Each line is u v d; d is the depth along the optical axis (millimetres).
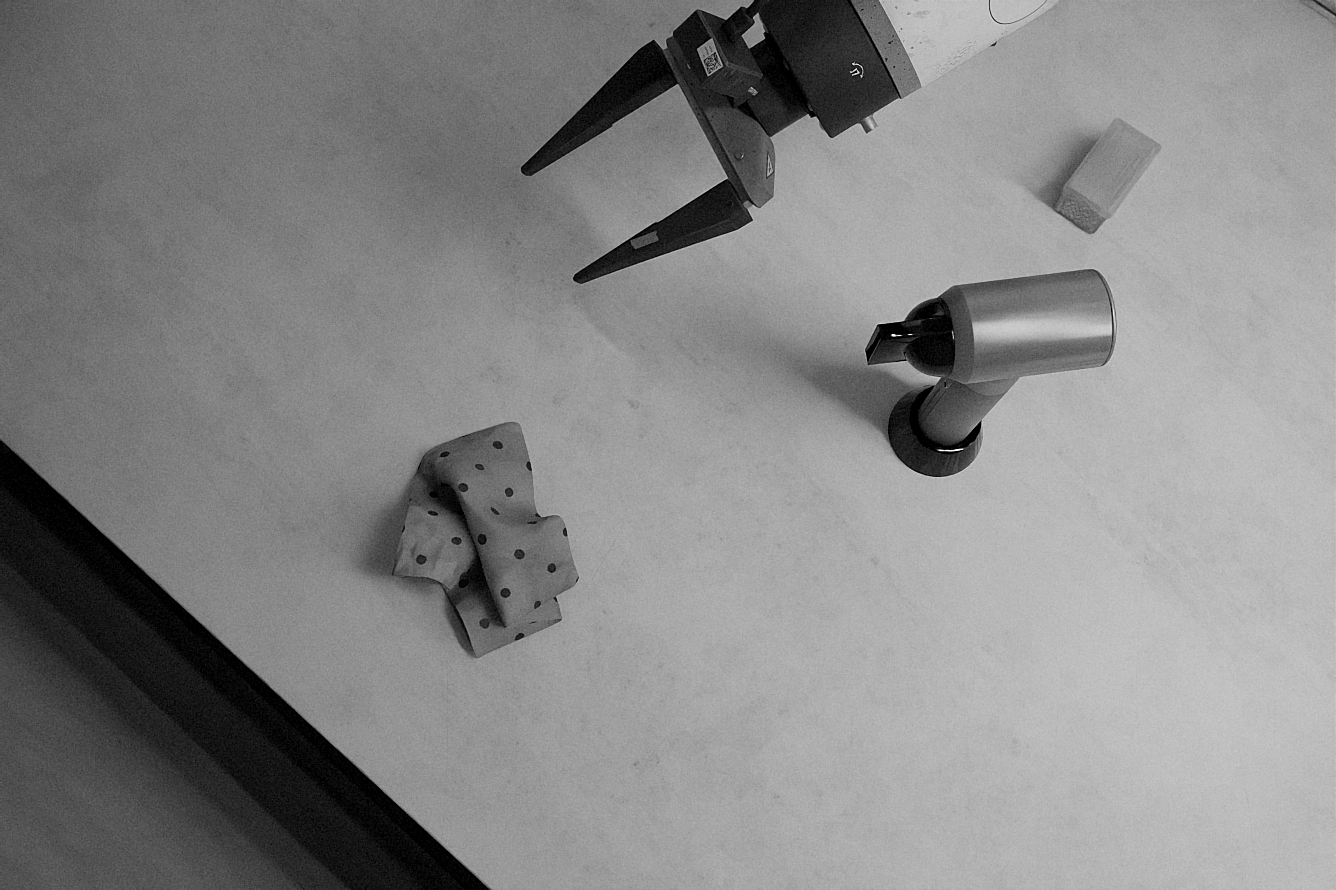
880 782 993
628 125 1139
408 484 1051
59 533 1590
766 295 1098
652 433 1064
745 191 813
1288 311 1099
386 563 1034
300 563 1033
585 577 1032
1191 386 1080
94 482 1049
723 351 1084
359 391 1072
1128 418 1072
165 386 1071
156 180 1120
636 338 1086
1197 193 1127
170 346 1080
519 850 977
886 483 1055
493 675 1011
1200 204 1124
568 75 1151
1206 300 1101
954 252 1110
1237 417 1073
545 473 1055
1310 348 1090
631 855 977
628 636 1020
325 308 1091
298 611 1023
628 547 1039
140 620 1514
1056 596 1032
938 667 1016
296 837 1203
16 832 725
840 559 1038
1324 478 1060
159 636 1520
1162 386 1080
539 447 1060
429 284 1097
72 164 1124
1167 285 1104
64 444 1057
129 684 1213
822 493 1052
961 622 1026
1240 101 1151
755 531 1044
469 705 1005
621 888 970
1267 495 1056
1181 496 1055
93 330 1083
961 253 1110
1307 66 1161
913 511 1049
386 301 1093
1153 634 1025
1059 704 1010
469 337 1085
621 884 971
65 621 1231
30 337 1081
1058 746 1001
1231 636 1025
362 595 1027
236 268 1099
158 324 1085
